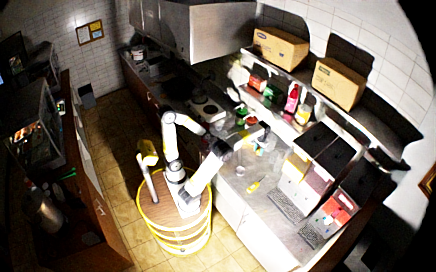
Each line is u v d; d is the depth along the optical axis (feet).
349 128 4.006
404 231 2.834
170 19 4.976
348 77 3.074
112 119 12.063
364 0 2.391
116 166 9.615
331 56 3.752
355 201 2.930
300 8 3.817
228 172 5.817
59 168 5.796
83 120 12.080
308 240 4.138
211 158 4.095
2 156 8.534
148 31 6.666
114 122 11.866
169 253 6.549
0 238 5.734
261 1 4.651
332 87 3.387
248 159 6.126
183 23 4.527
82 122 11.945
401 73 2.382
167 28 5.336
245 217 5.745
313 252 3.995
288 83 5.201
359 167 3.448
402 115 2.645
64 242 4.087
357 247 3.618
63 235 4.102
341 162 3.542
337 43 3.467
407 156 2.712
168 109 4.379
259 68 5.912
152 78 9.470
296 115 4.736
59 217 3.995
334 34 3.425
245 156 6.208
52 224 3.715
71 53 10.753
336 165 3.499
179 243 5.616
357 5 2.595
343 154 3.682
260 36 4.437
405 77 2.326
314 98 4.644
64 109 7.813
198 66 8.911
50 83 9.074
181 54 5.260
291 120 4.826
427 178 2.207
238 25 4.961
